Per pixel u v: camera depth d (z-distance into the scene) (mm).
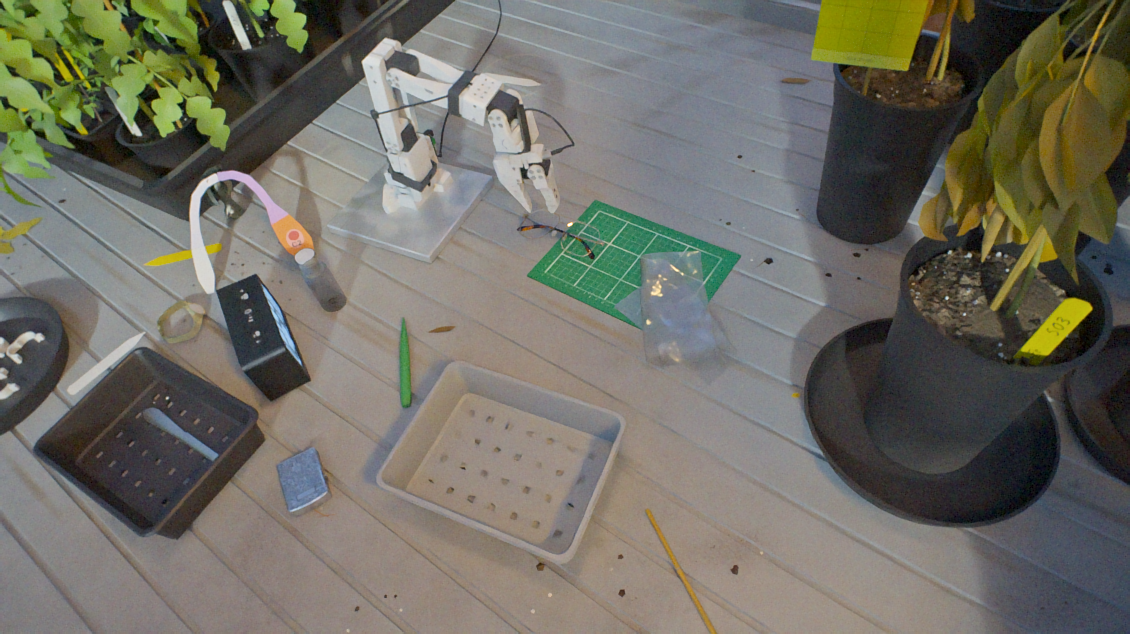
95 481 783
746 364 808
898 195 820
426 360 857
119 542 750
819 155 1017
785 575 653
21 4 819
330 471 774
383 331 894
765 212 956
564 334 859
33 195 1168
